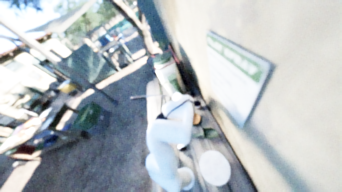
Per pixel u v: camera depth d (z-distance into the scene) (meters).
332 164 0.128
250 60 0.189
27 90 5.206
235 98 0.318
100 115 2.367
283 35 0.127
